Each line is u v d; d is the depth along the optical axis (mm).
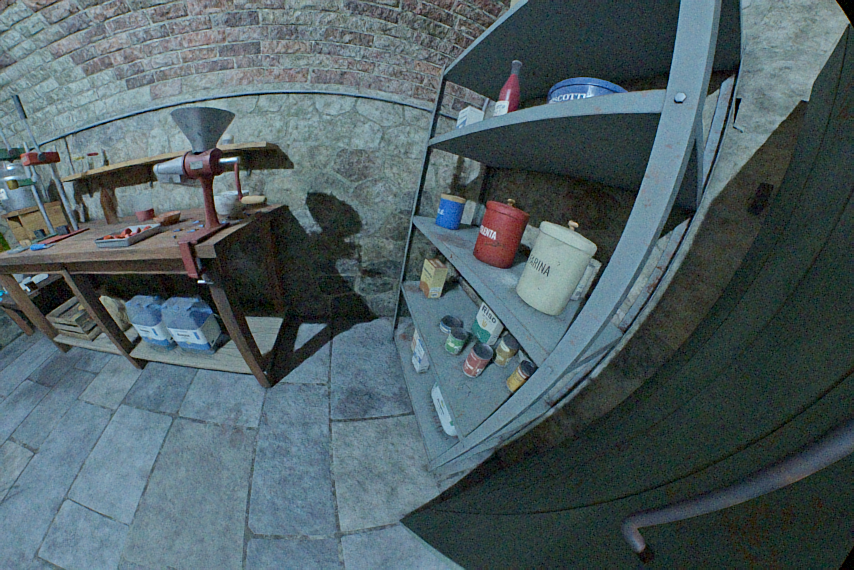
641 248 125
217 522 223
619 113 111
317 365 1047
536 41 239
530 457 566
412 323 1575
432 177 1076
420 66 648
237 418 608
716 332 99
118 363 400
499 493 321
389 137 885
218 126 291
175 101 337
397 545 364
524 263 623
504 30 239
